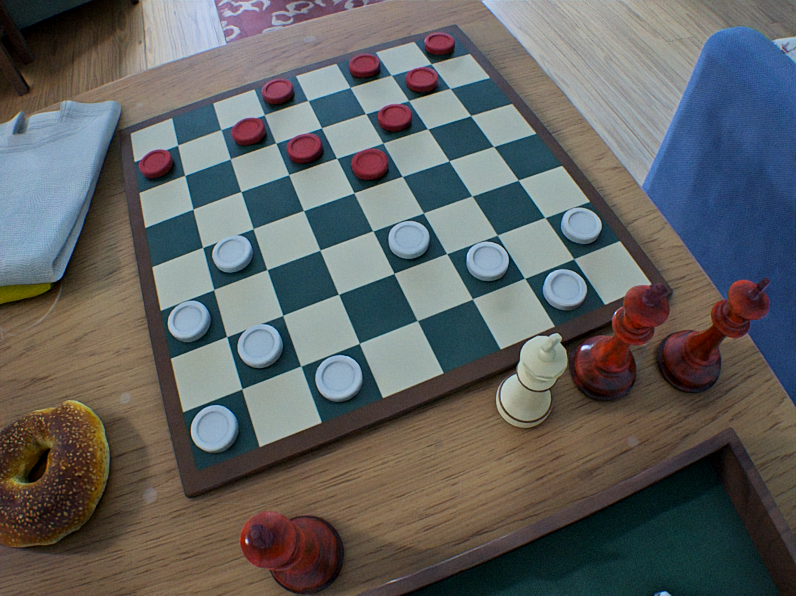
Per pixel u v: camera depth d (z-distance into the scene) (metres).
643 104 1.538
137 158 0.467
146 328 0.390
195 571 0.306
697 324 0.374
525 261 0.394
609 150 0.460
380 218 0.419
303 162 0.449
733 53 0.789
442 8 0.577
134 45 1.813
